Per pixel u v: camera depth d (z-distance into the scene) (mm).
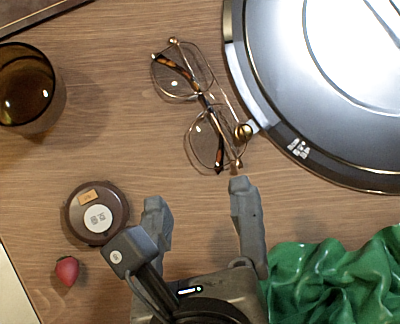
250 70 696
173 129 698
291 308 659
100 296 683
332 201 697
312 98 691
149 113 699
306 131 689
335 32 698
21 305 767
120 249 422
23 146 692
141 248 420
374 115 691
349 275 649
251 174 697
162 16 707
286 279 678
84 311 681
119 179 693
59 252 685
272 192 696
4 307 766
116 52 703
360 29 699
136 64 702
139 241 424
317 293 663
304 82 692
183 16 708
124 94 699
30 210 688
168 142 697
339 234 694
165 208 568
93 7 706
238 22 700
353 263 656
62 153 693
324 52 696
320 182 698
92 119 697
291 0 698
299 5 698
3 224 686
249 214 531
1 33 692
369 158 689
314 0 700
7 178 689
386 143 690
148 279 436
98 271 685
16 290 768
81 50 702
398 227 671
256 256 494
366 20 700
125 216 674
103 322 681
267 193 696
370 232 695
